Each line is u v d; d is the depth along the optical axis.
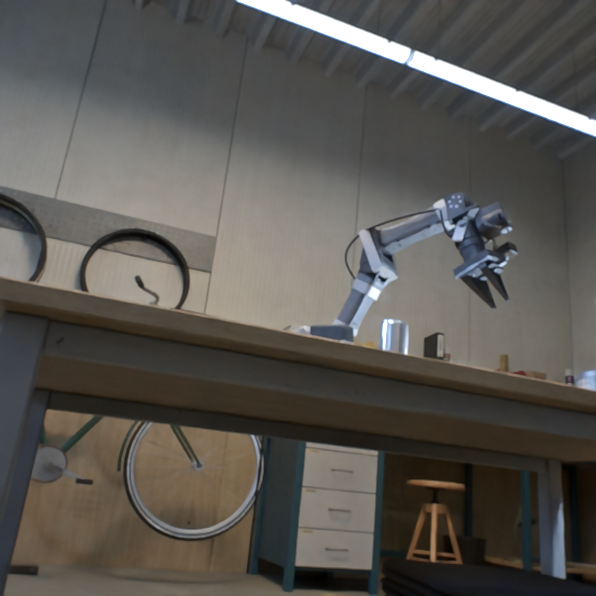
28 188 3.579
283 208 4.209
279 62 4.541
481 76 3.664
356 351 0.834
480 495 4.186
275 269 4.056
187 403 1.378
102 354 0.748
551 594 1.029
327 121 4.563
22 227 3.492
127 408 1.426
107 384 1.210
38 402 1.348
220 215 4.011
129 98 3.988
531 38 4.189
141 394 1.304
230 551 3.457
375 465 3.277
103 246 3.641
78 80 3.886
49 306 0.697
